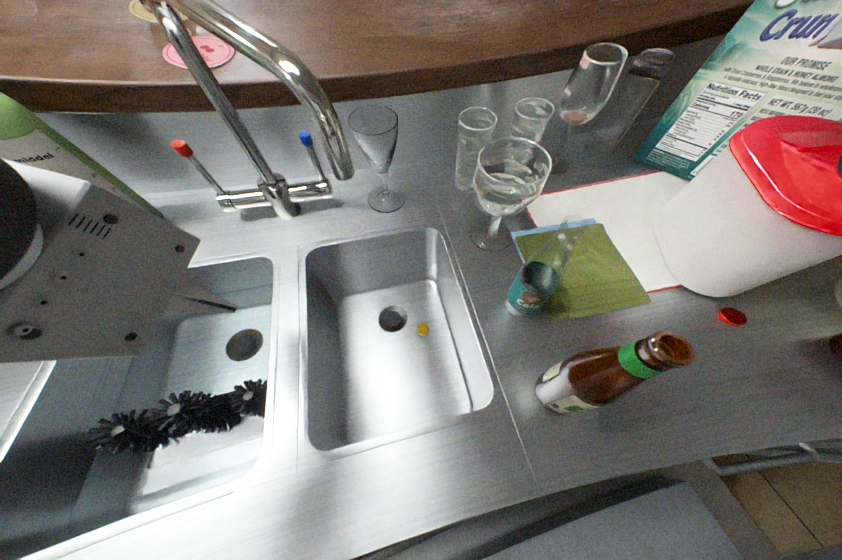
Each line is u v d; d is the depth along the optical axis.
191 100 0.458
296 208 0.548
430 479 0.348
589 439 0.371
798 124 0.412
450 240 0.531
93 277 0.193
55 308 0.182
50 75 0.427
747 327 0.449
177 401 0.417
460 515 0.333
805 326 0.451
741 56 0.476
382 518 0.331
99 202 0.187
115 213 0.195
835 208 0.336
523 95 0.575
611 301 0.463
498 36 0.528
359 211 0.566
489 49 0.506
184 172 0.557
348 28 0.539
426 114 0.558
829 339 0.442
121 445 0.429
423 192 0.594
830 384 0.412
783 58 0.458
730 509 0.959
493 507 0.337
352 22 0.550
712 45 0.602
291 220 0.553
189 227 0.541
